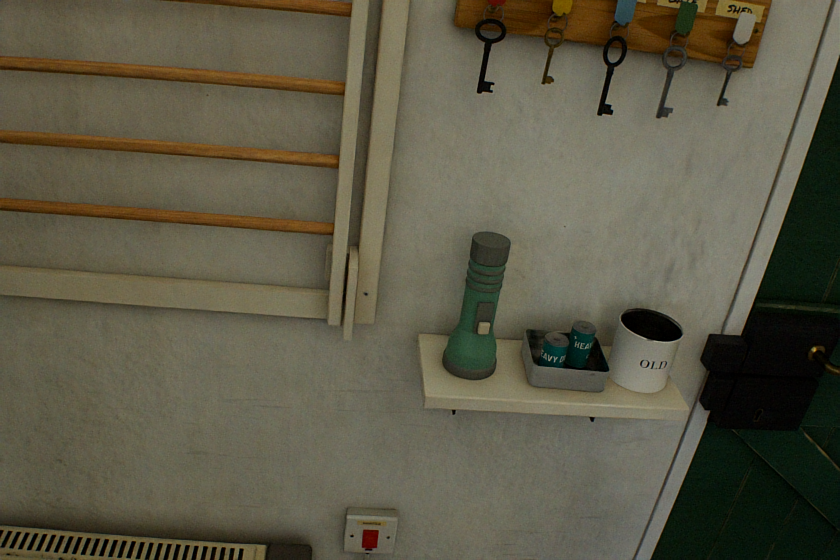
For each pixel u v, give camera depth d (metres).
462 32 0.870
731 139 0.958
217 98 0.889
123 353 1.059
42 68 0.805
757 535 1.384
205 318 1.039
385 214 0.957
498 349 1.059
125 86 0.872
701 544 1.383
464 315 0.962
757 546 1.401
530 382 0.985
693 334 1.110
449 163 0.951
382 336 1.074
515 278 1.041
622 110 0.930
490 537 1.296
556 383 0.982
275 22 0.850
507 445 1.192
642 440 1.208
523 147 0.947
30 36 0.833
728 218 1.016
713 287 1.071
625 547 1.336
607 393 0.995
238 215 0.922
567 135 0.943
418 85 0.899
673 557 1.395
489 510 1.262
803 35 0.894
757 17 0.862
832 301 1.125
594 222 1.006
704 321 1.099
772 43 0.897
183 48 0.856
